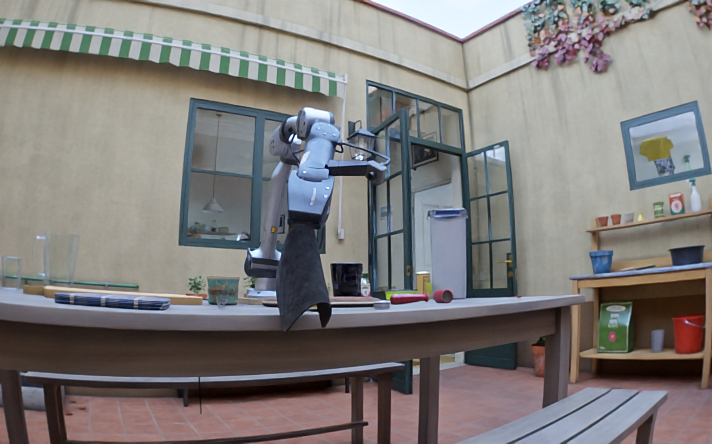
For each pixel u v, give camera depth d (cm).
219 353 77.0
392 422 244.8
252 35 353.8
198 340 75.3
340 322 84.1
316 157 87.3
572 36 360.7
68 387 242.8
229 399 291.7
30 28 238.9
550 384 130.5
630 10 302.2
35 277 242.6
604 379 293.4
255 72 334.8
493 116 454.4
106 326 61.7
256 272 127.1
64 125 264.6
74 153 267.5
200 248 310.6
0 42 225.0
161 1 308.4
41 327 60.2
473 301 135.1
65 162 263.3
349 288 129.5
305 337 86.5
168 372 71.4
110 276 272.6
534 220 401.9
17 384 99.8
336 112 388.4
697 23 245.1
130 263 281.7
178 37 318.2
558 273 372.8
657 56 287.0
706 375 203.8
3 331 56.0
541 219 394.8
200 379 152.4
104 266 271.3
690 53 258.2
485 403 274.1
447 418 246.6
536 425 92.0
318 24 391.3
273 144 118.8
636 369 290.1
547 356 133.5
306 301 70.3
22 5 245.9
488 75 456.8
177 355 72.8
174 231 301.8
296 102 368.3
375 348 94.8
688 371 248.0
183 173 311.5
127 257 281.1
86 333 64.6
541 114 399.6
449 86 473.0
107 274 271.7
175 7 316.9
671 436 149.0
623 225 303.4
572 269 360.1
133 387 135.8
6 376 98.2
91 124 276.0
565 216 371.4
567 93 372.7
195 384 148.0
